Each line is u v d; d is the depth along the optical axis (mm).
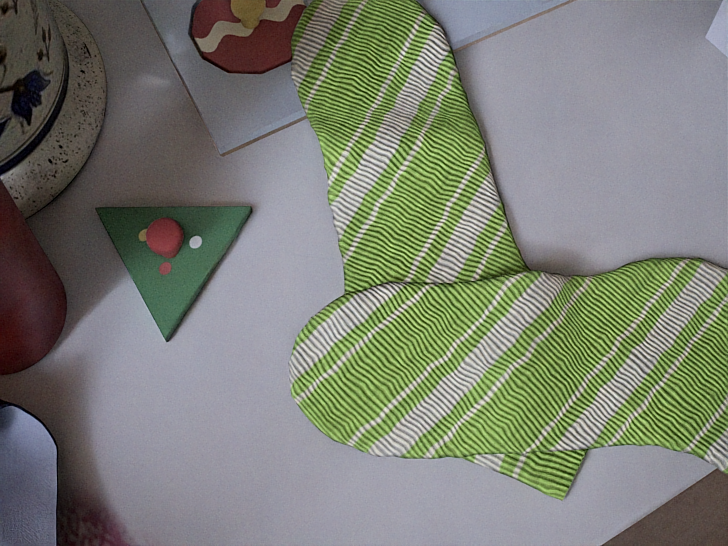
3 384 443
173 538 421
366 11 489
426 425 430
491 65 496
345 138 462
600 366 439
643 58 498
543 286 441
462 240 461
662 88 493
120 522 423
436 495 428
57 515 424
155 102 489
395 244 461
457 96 483
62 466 431
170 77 494
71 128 466
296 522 424
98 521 423
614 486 429
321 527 423
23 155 452
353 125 466
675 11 508
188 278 453
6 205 366
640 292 453
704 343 446
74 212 470
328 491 428
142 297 451
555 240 466
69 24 486
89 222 468
